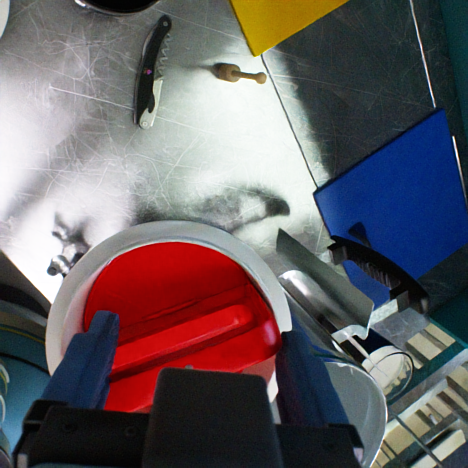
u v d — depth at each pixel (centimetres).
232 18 51.0
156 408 11.0
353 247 55.4
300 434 13.9
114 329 20.4
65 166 50.1
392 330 81.2
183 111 52.8
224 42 51.6
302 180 62.4
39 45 45.1
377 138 64.5
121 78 49.0
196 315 27.9
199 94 52.8
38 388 83.4
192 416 10.9
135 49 48.4
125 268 27.8
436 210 73.2
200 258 28.4
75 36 45.9
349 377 42.7
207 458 9.7
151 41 47.6
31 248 52.0
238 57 52.9
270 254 65.0
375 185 66.6
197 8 49.3
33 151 48.4
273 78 55.4
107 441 12.5
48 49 45.5
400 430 244.8
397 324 81.1
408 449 130.8
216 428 10.6
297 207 63.7
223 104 54.3
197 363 20.1
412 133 65.6
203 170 56.4
